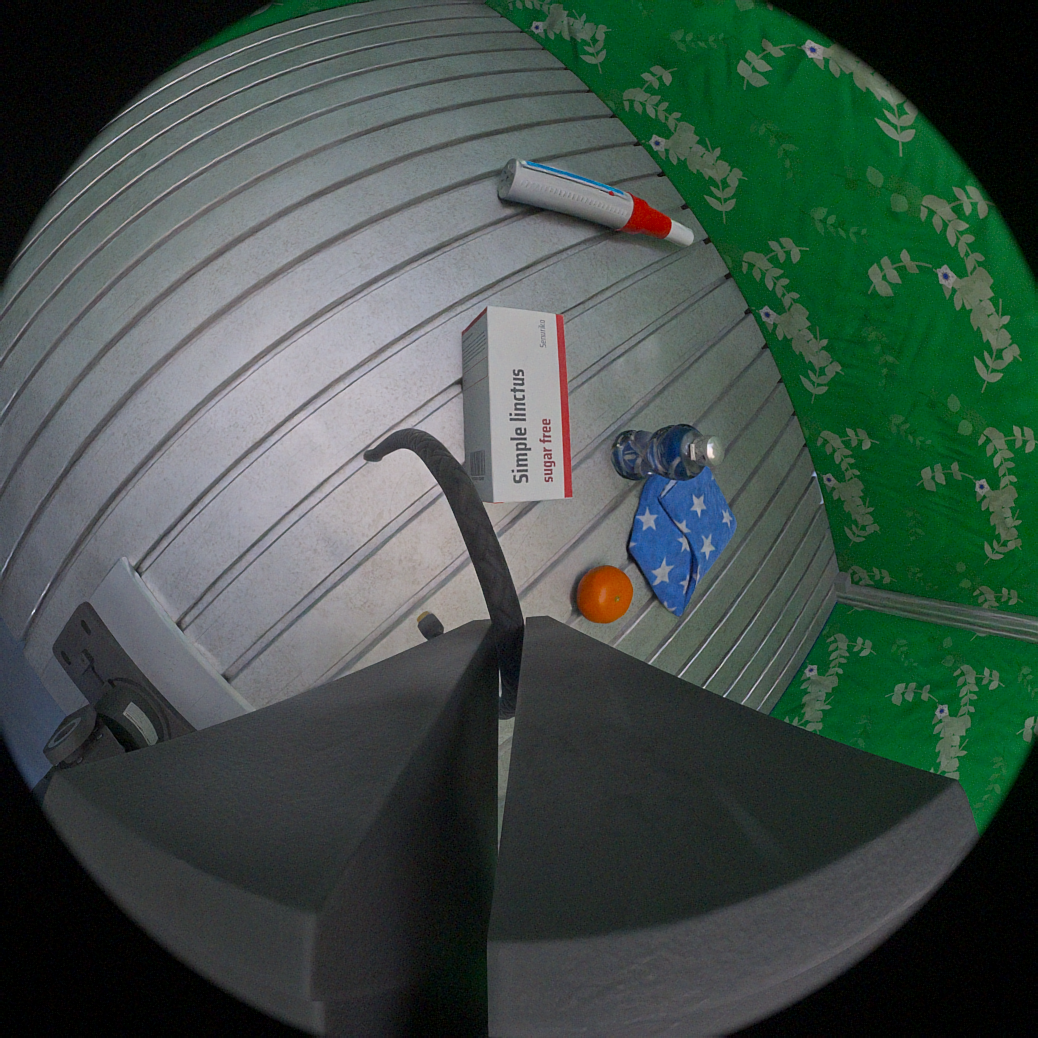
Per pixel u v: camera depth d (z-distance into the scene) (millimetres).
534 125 344
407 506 319
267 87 208
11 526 157
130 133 144
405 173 290
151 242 201
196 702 240
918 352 304
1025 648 242
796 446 534
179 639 236
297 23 186
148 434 228
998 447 251
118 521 219
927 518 407
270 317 263
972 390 257
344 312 287
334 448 294
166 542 249
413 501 321
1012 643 272
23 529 166
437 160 300
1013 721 197
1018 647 257
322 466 291
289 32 188
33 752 498
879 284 298
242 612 269
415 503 334
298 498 285
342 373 291
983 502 302
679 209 439
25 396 157
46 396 172
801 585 565
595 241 387
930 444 353
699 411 439
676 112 322
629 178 392
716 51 210
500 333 277
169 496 240
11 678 500
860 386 409
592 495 386
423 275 309
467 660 59
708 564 432
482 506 93
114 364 206
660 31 223
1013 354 178
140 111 138
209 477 254
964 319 222
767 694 557
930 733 319
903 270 259
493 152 321
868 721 422
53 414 184
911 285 262
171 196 199
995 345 198
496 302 337
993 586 320
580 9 239
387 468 311
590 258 372
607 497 393
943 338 262
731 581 480
